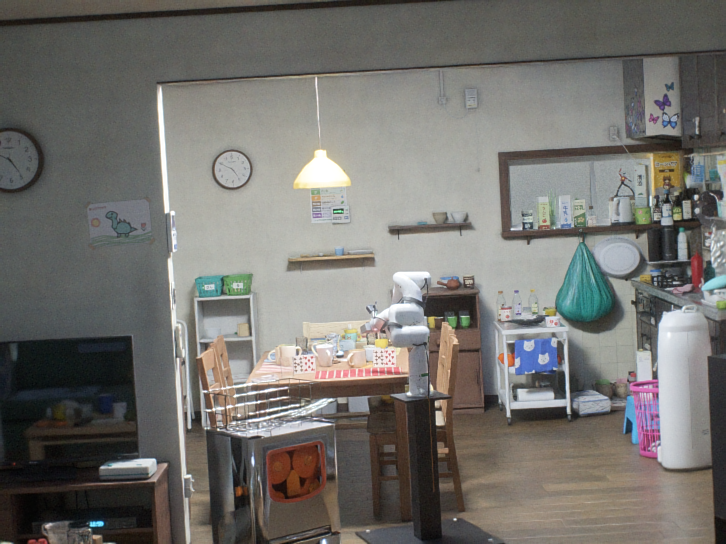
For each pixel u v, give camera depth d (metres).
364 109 9.993
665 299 8.898
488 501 7.088
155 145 6.155
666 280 9.548
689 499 6.892
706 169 10.013
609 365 10.102
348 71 6.126
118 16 6.109
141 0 5.737
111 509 6.020
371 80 9.981
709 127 8.471
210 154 10.016
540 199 9.948
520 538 6.336
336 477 5.521
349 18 6.119
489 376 10.109
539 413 9.586
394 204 10.035
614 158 10.230
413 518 6.423
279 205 10.037
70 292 6.196
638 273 10.061
